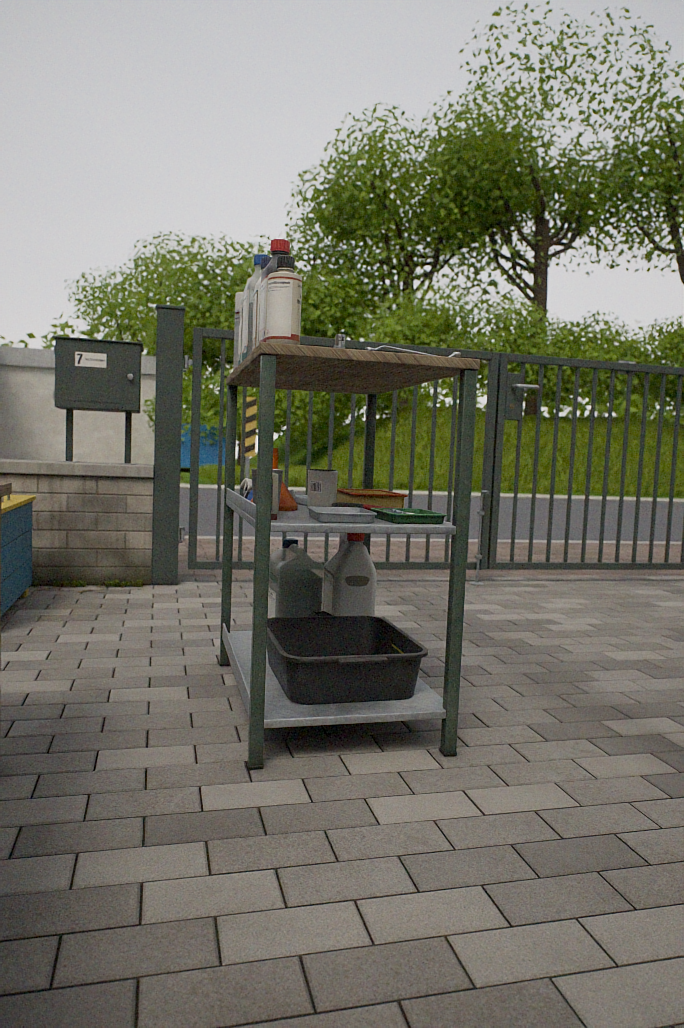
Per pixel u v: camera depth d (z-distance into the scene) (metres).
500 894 1.082
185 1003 0.843
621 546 5.870
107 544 3.327
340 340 1.685
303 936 0.970
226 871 1.114
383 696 1.611
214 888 1.068
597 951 0.964
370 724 1.746
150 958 0.916
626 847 1.231
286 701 1.587
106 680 1.991
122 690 1.913
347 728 1.714
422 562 3.736
